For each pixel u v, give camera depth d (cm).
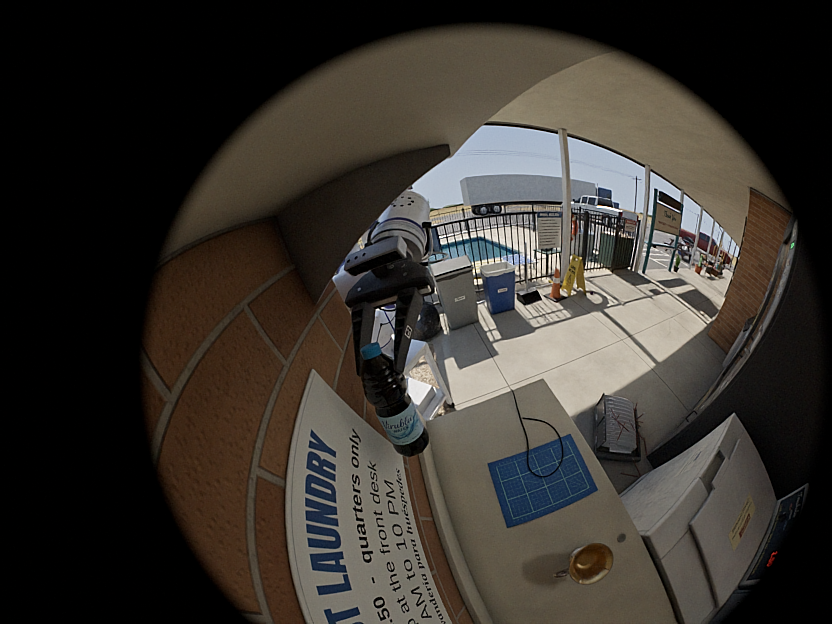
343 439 18.1
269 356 10.3
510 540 33.9
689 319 210.6
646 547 24.6
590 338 204.0
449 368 199.4
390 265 23.8
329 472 13.4
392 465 27.6
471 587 24.1
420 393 140.9
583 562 24.8
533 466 45.6
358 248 39.9
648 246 282.9
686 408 124.2
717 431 40.0
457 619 13.9
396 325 22.1
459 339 228.9
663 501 36.0
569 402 155.5
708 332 184.9
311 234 13.4
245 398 6.8
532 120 100.6
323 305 21.4
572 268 249.9
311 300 18.4
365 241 64.9
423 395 139.3
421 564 18.3
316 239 14.2
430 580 17.1
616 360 177.7
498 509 39.6
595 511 34.7
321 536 8.1
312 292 18.1
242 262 6.1
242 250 5.7
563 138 124.3
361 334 22.5
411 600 10.9
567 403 155.2
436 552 25.3
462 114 6.0
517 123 114.0
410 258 27.3
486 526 36.9
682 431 73.1
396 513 21.3
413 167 13.2
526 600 22.4
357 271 21.4
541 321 234.0
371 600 7.0
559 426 52.1
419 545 21.4
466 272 196.3
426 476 39.6
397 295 24.2
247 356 7.6
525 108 73.7
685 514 23.6
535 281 314.7
